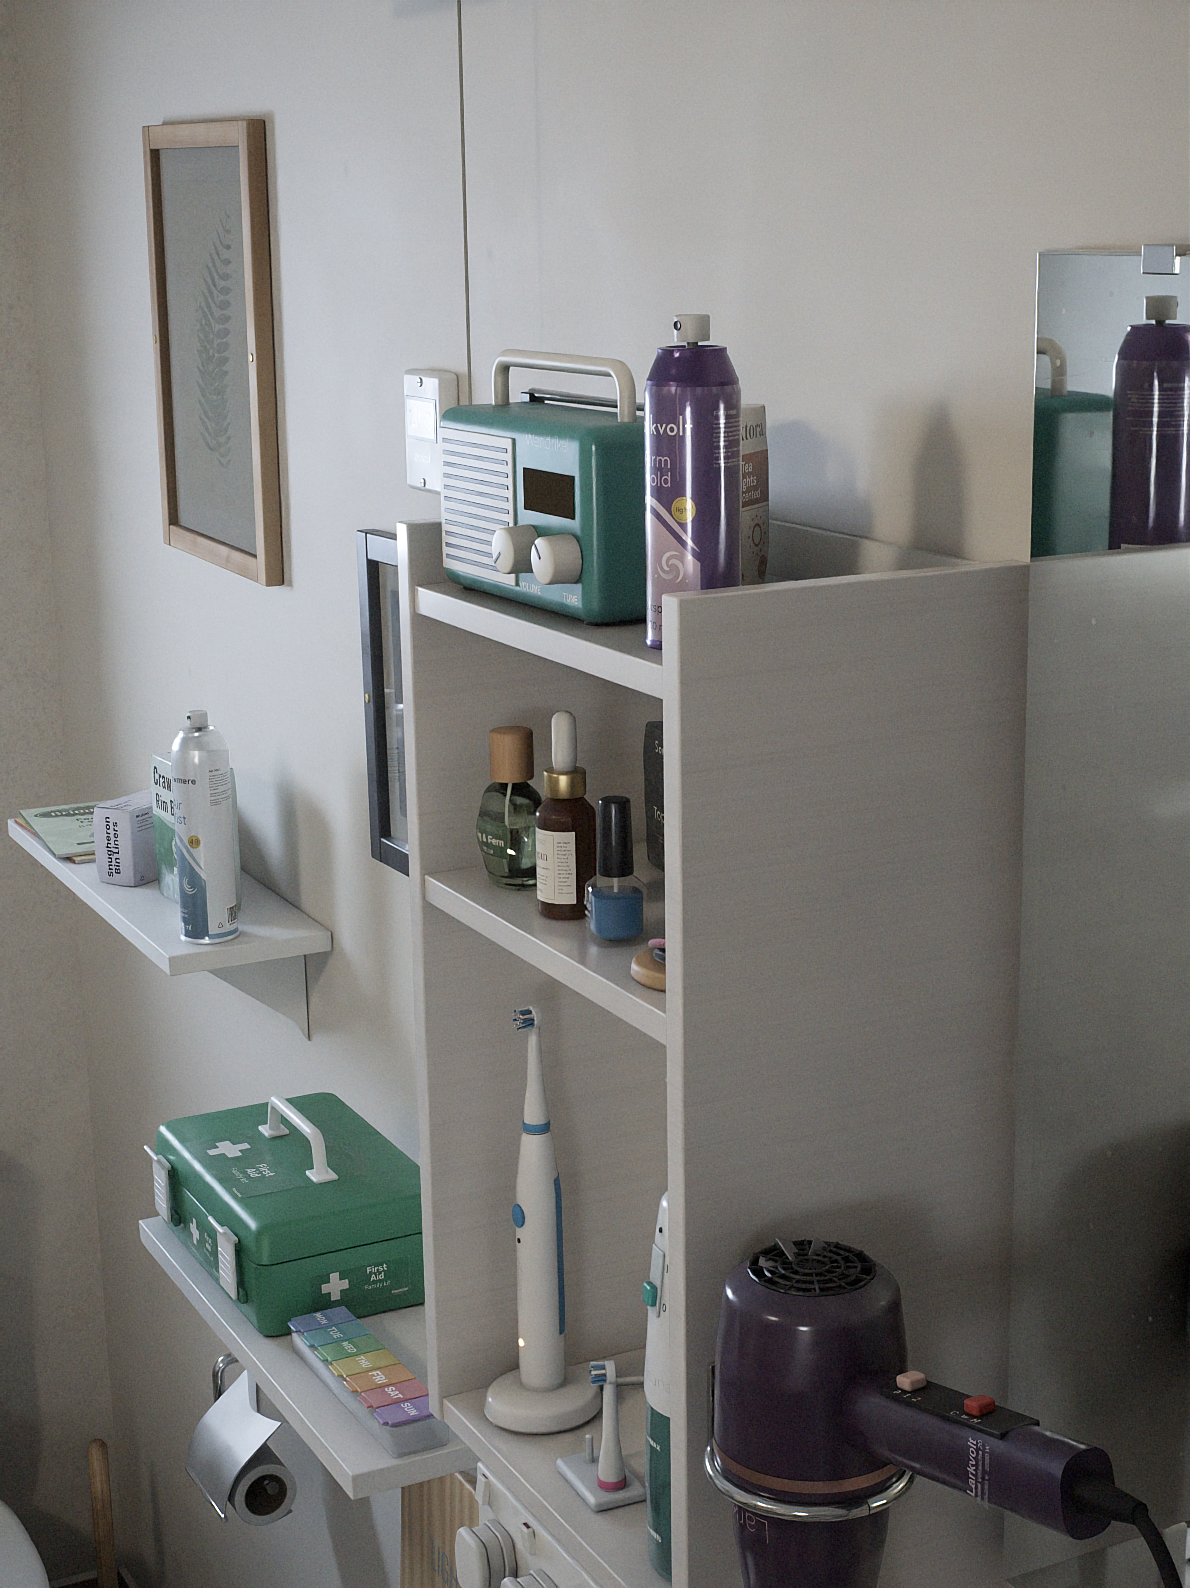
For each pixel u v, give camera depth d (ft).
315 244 6.571
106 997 9.550
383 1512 7.363
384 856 6.513
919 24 4.024
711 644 3.671
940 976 3.998
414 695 4.601
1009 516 3.973
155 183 7.601
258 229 6.848
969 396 4.030
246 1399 7.742
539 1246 4.752
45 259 9.021
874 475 4.309
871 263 4.235
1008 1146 4.140
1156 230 3.569
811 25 4.309
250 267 6.877
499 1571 4.822
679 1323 3.921
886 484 4.279
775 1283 3.783
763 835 3.784
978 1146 4.110
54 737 9.624
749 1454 3.697
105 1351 10.268
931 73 4.011
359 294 6.336
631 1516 4.487
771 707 3.742
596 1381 4.476
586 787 4.810
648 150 4.886
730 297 4.673
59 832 8.179
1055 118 3.743
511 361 4.354
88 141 8.345
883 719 3.842
